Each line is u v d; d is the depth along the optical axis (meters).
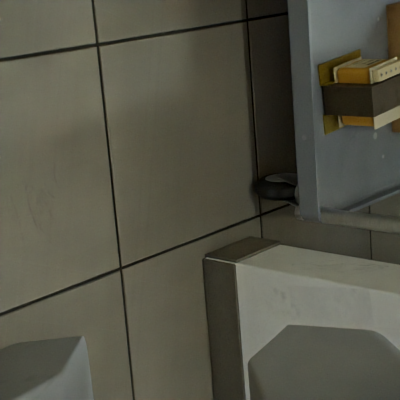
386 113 1.638
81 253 1.503
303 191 1.647
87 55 1.473
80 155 1.482
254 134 1.772
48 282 1.463
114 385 1.582
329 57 1.651
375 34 1.741
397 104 1.636
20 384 0.145
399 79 1.633
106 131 1.517
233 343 1.696
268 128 1.796
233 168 1.737
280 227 1.851
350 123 1.651
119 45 1.517
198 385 1.728
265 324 1.645
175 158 1.629
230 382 1.722
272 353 0.151
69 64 1.450
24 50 1.391
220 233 1.730
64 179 1.465
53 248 1.463
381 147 1.792
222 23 1.682
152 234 1.608
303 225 1.902
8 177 1.392
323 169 1.671
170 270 1.648
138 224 1.583
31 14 1.394
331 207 1.699
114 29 1.507
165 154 1.612
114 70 1.514
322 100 1.649
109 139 1.521
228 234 1.745
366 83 1.606
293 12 1.580
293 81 1.610
